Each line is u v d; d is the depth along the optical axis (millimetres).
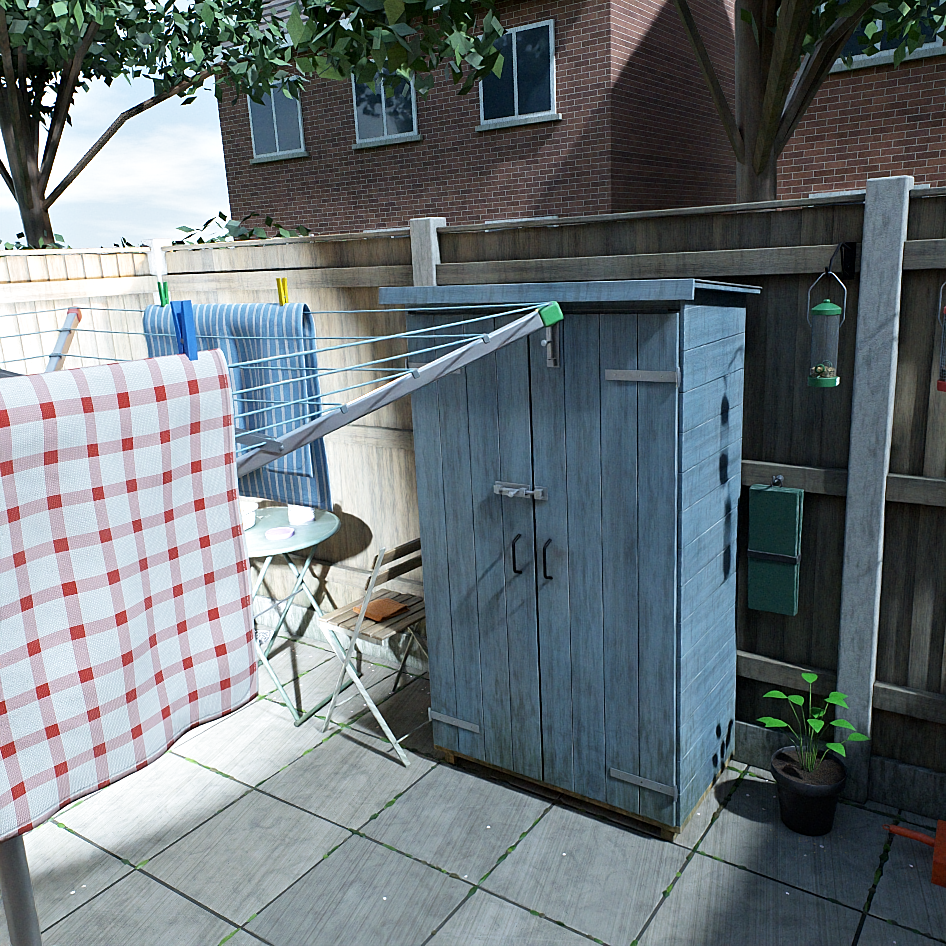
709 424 2446
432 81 6385
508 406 2564
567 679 2669
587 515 2495
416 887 2500
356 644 3982
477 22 12256
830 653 2765
